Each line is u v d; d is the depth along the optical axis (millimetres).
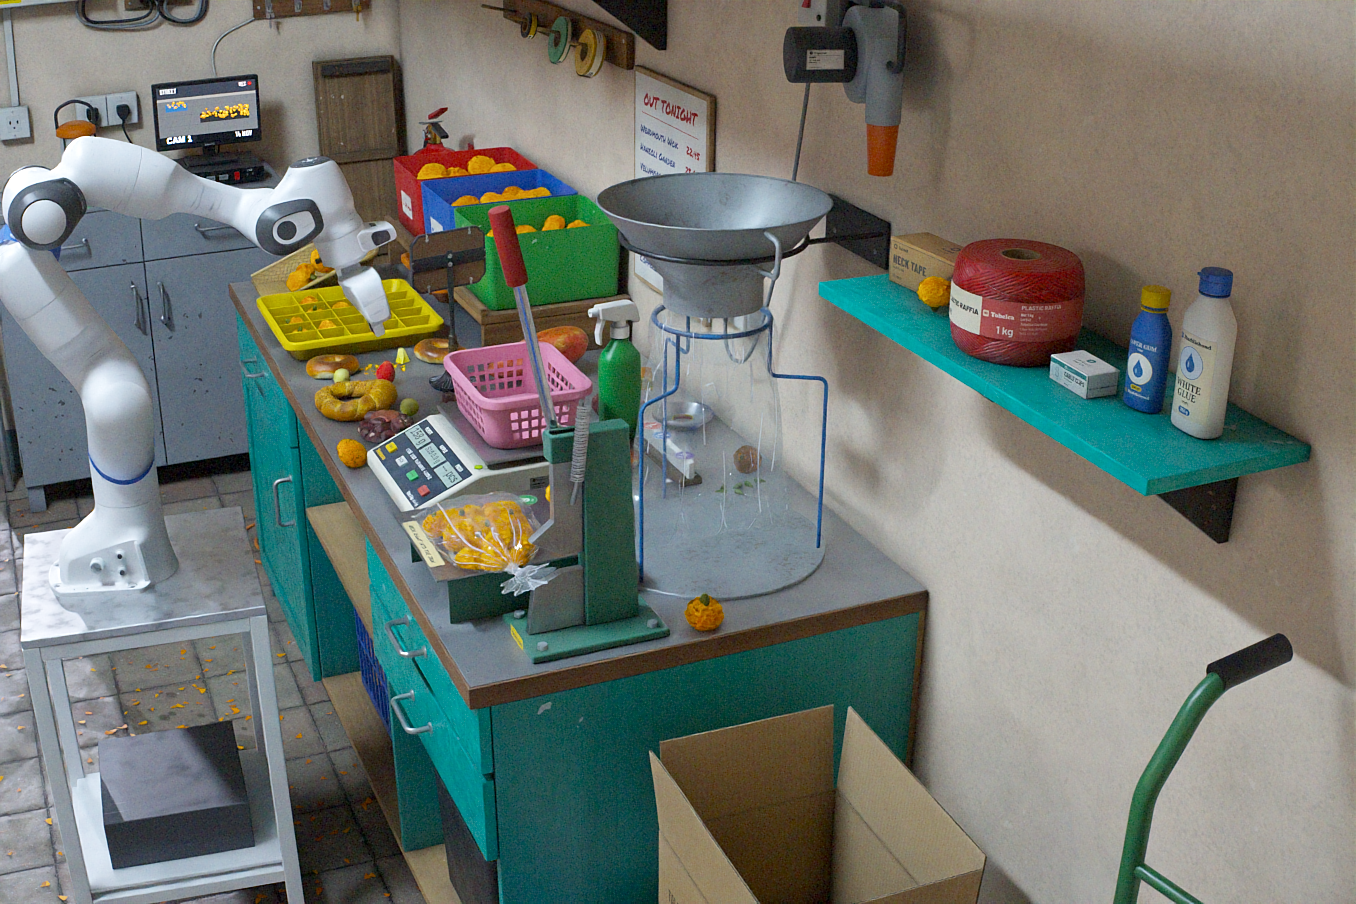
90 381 2481
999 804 2274
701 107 2788
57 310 2420
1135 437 1609
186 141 4362
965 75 2065
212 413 4517
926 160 2187
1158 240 1772
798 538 2500
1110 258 1857
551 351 2703
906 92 2204
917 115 2188
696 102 2804
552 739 2185
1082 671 2040
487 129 3992
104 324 2527
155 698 3553
